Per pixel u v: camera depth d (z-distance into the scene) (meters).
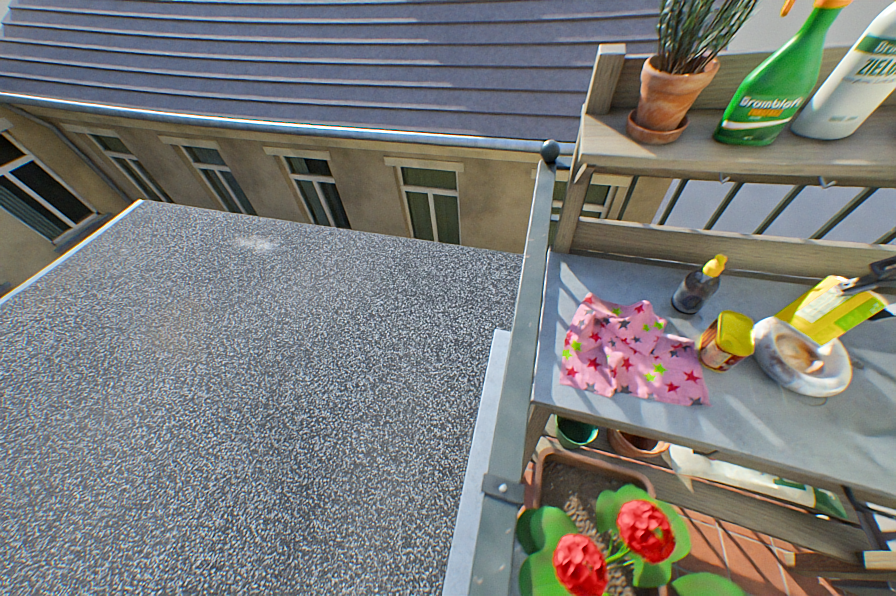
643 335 0.782
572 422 1.253
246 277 2.178
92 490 1.481
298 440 1.521
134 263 2.347
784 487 1.037
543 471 0.586
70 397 1.759
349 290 2.037
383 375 1.682
